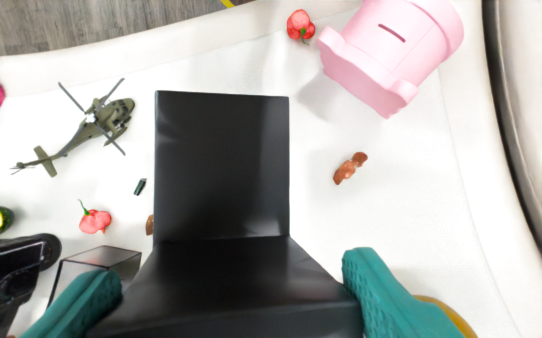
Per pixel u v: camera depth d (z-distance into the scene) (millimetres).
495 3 441
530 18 417
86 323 99
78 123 572
